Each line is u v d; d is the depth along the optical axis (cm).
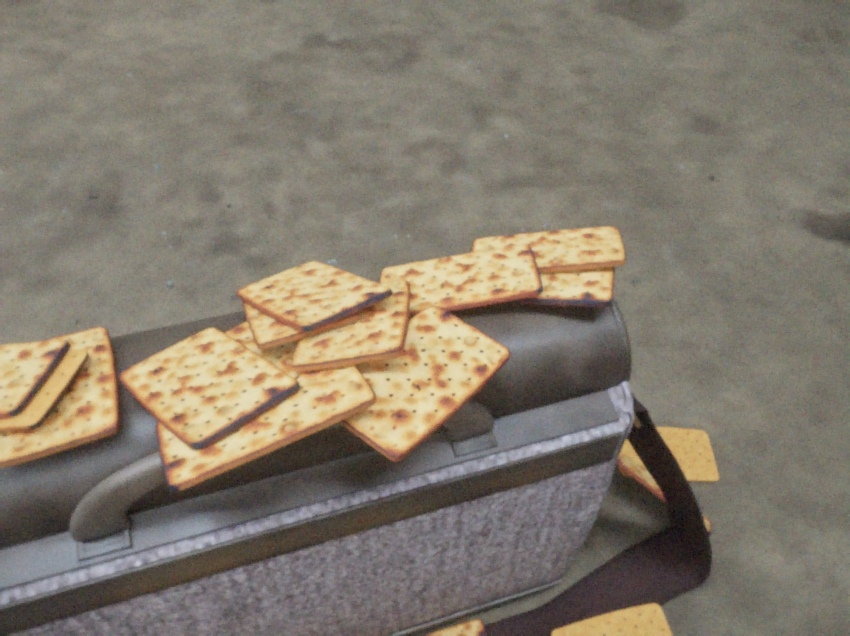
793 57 114.0
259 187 90.0
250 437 29.0
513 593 54.5
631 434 49.4
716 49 115.3
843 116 103.1
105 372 35.1
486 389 37.0
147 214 86.1
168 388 32.6
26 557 33.1
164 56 110.4
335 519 36.0
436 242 83.9
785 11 124.3
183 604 37.5
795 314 77.5
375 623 49.0
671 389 70.5
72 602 33.9
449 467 37.3
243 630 42.2
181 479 27.5
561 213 87.9
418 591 46.4
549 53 113.5
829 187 92.2
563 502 43.3
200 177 91.0
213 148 95.1
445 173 92.7
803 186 92.3
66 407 33.1
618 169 93.9
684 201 89.8
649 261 82.5
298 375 32.4
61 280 78.6
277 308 36.1
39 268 79.7
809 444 66.7
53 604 33.4
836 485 64.0
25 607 32.8
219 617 39.9
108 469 32.9
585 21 120.8
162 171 91.6
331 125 99.3
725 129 100.5
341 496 36.1
